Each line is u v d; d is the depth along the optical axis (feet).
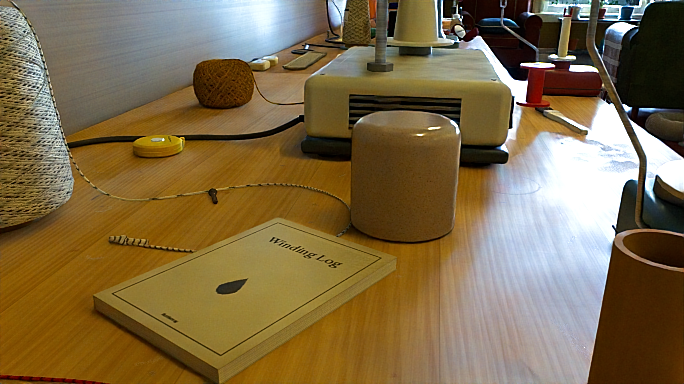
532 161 1.996
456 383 0.883
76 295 1.121
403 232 1.344
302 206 1.577
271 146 2.150
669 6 12.709
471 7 21.571
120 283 1.104
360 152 1.344
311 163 1.952
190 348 0.910
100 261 1.257
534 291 1.150
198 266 1.172
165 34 3.266
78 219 1.478
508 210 1.561
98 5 2.606
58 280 1.176
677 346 0.697
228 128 2.409
